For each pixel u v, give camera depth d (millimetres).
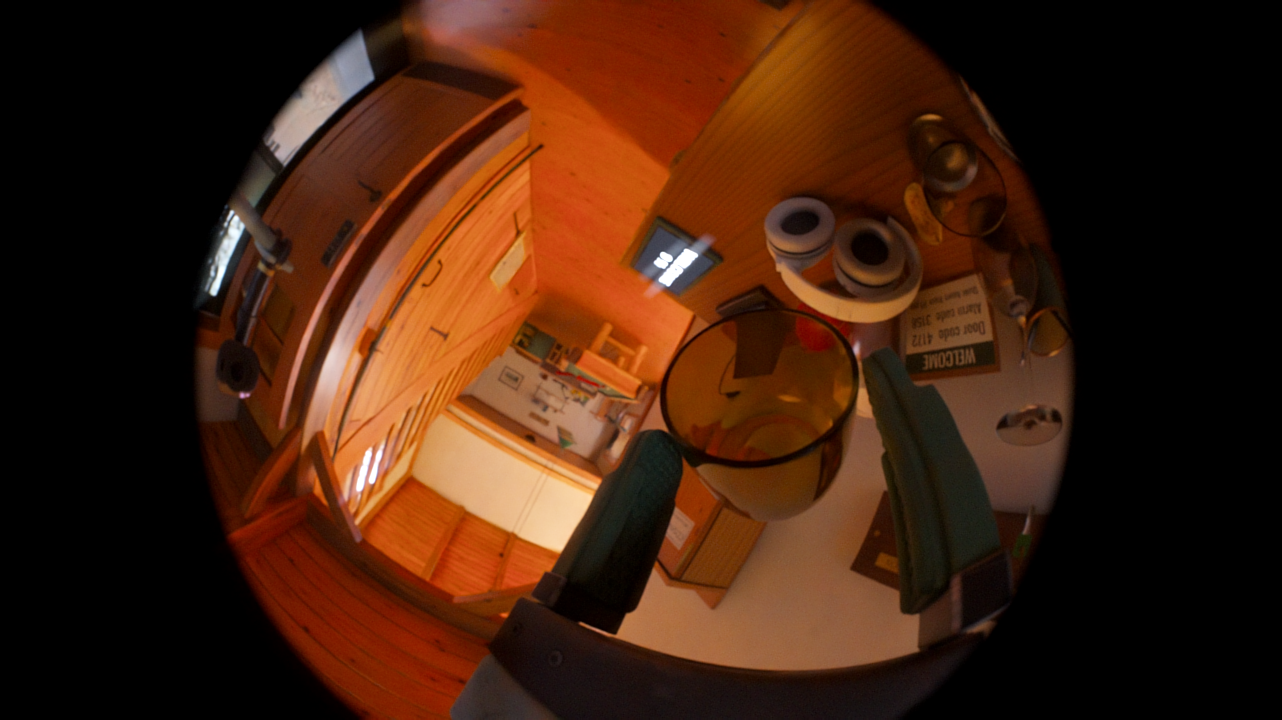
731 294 520
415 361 1604
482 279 2039
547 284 3698
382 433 1465
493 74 774
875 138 127
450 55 580
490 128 957
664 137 1005
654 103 834
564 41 570
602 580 69
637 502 92
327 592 396
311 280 546
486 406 6963
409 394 1719
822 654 163
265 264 83
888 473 52
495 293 2565
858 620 162
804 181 229
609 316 3738
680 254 468
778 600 281
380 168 638
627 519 86
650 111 885
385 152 632
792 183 241
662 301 2631
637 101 850
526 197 1826
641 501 95
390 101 558
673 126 925
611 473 102
